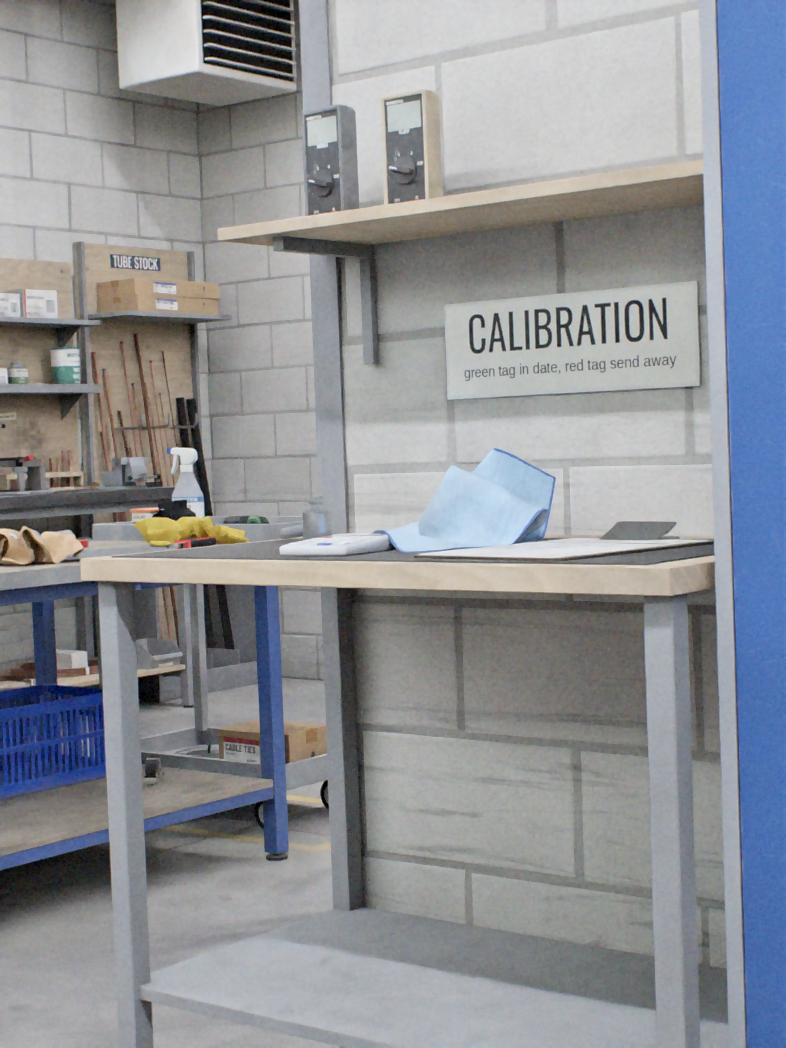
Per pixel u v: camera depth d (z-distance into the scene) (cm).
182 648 723.5
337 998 232.8
